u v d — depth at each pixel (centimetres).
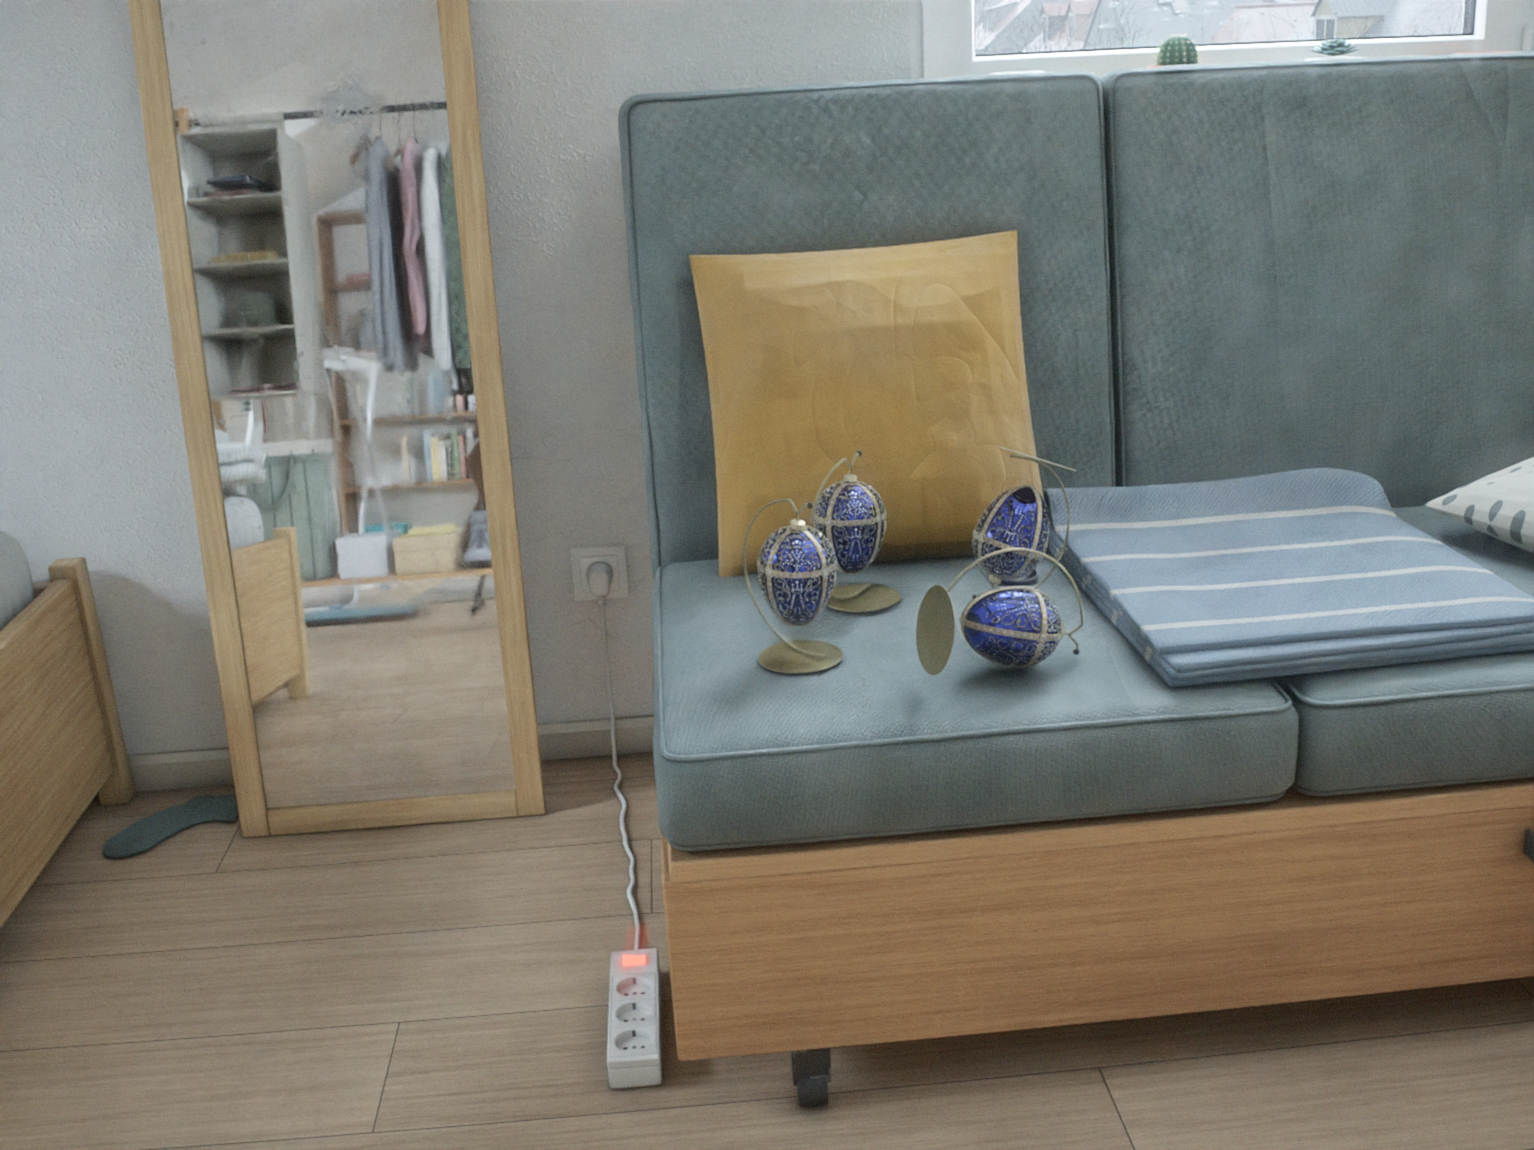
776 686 155.7
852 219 195.3
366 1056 170.3
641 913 195.8
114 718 228.8
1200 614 158.7
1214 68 196.3
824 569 156.2
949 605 148.6
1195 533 184.2
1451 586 162.7
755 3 206.0
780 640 167.3
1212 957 155.4
